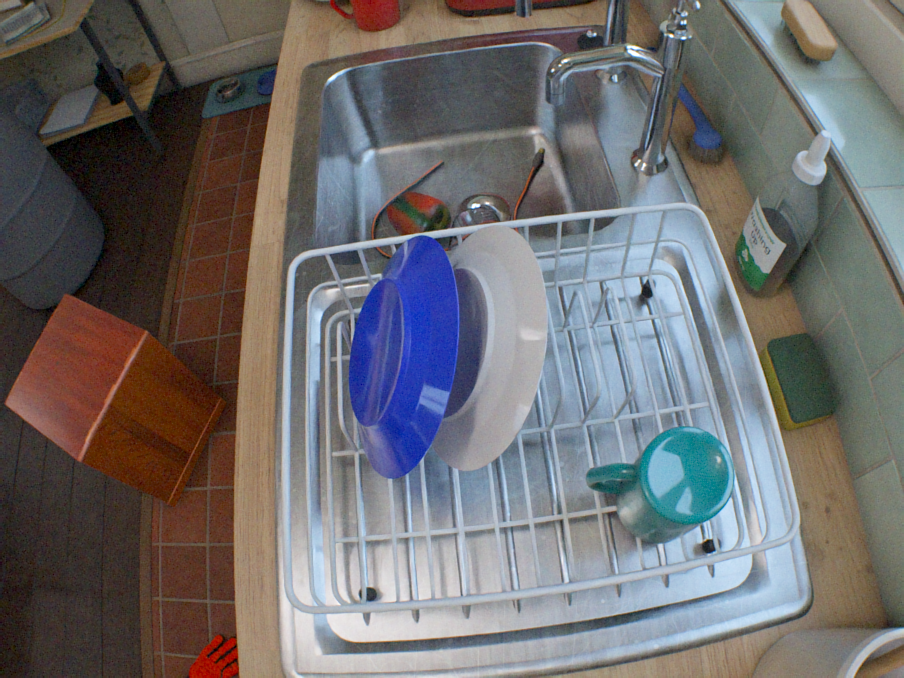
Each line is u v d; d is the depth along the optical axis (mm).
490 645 454
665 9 752
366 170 946
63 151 2324
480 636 463
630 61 522
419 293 426
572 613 465
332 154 807
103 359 1201
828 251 484
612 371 564
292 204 700
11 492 1540
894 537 400
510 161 923
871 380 434
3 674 1269
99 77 1943
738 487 495
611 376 561
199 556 1408
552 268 624
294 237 676
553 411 552
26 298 1757
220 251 1870
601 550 487
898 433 396
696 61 699
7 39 1439
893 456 405
